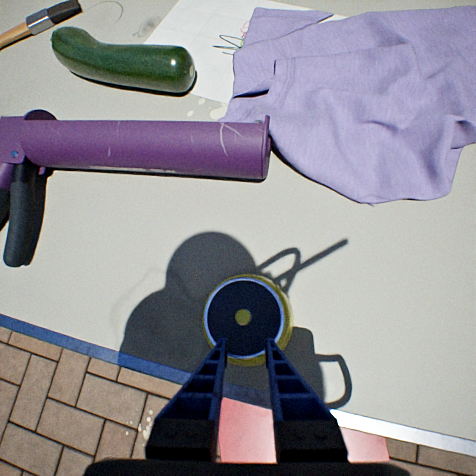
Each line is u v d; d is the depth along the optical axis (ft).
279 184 0.830
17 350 3.141
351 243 0.752
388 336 0.672
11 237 0.786
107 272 0.810
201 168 0.749
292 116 0.830
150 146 0.729
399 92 0.804
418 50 0.917
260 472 0.273
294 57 0.895
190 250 0.800
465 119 0.698
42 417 2.879
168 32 1.094
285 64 0.889
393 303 0.694
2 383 3.039
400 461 2.402
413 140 0.776
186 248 0.804
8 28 1.263
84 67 0.957
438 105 0.794
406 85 0.802
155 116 0.966
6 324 0.798
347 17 1.008
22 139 0.795
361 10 1.016
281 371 0.477
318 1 1.056
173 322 0.745
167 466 0.279
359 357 0.666
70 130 0.761
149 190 0.876
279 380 0.431
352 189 0.760
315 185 0.816
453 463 2.339
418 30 0.942
